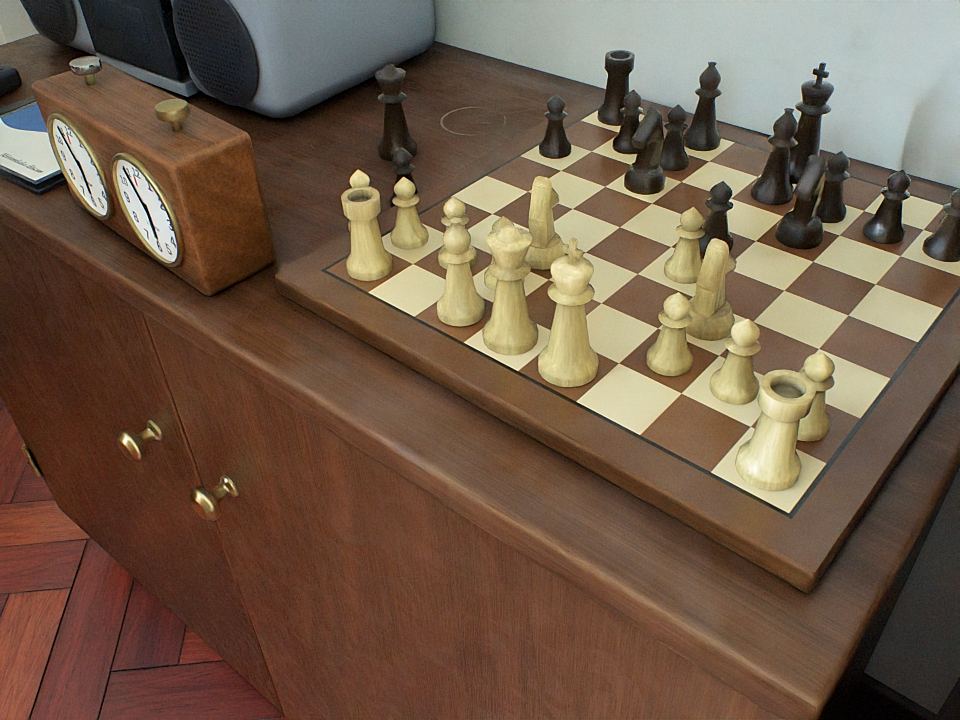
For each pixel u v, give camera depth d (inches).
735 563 14.06
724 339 17.55
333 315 18.97
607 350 17.39
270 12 24.54
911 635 32.67
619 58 24.64
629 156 23.68
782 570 13.62
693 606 13.47
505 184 22.70
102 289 23.08
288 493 21.98
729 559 14.12
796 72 24.45
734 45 25.22
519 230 16.41
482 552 16.86
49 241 22.88
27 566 44.70
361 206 18.41
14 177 24.72
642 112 23.26
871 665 34.92
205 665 40.08
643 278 19.26
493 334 17.31
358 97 28.63
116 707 38.63
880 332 17.56
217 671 39.82
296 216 22.89
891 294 18.53
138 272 21.09
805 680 12.48
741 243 20.22
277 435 20.48
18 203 23.88
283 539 24.05
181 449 25.81
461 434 16.50
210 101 28.75
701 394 16.32
